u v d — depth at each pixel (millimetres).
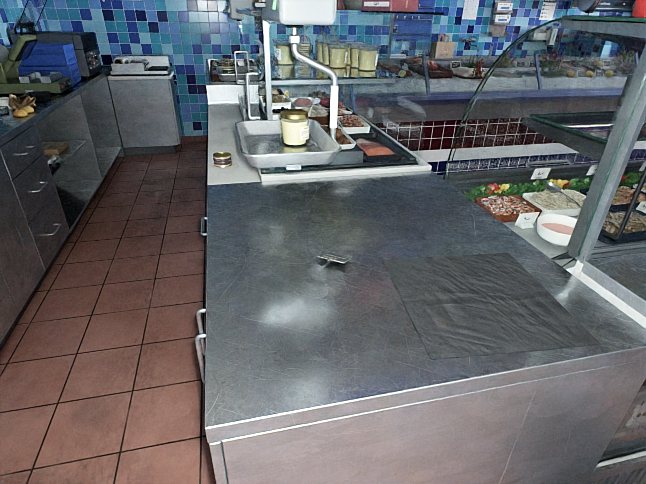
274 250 1182
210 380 767
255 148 1254
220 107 2841
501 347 856
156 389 1859
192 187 3935
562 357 836
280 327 897
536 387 849
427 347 852
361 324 911
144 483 1494
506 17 5888
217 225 1310
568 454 1023
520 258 1170
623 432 1195
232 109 2794
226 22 4668
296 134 1256
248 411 709
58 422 1705
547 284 1061
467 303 982
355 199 1511
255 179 1666
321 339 867
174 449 1610
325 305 967
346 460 816
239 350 835
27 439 1636
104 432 1669
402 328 902
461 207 1468
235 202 1466
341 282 1050
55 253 2625
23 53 2997
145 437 1653
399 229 1311
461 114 3362
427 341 867
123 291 2488
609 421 990
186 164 4502
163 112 4569
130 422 1710
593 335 896
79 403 1787
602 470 1165
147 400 1807
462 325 913
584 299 1008
